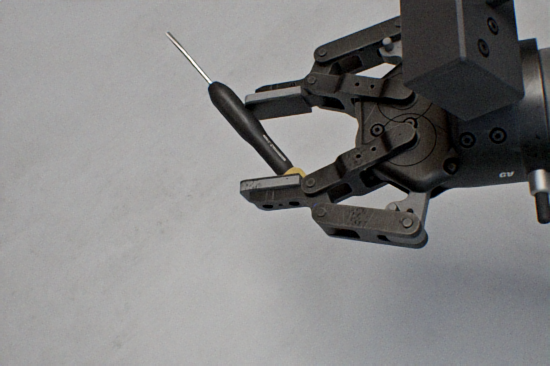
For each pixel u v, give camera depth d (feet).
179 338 1.933
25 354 1.930
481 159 1.284
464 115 1.151
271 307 1.957
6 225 2.071
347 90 1.433
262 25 2.302
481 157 1.282
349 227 1.342
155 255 2.023
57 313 1.969
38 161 2.145
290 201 1.432
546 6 2.295
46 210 2.085
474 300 1.947
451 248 2.003
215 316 1.952
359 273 1.985
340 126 2.157
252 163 2.120
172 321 1.951
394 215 1.318
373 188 1.446
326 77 1.481
